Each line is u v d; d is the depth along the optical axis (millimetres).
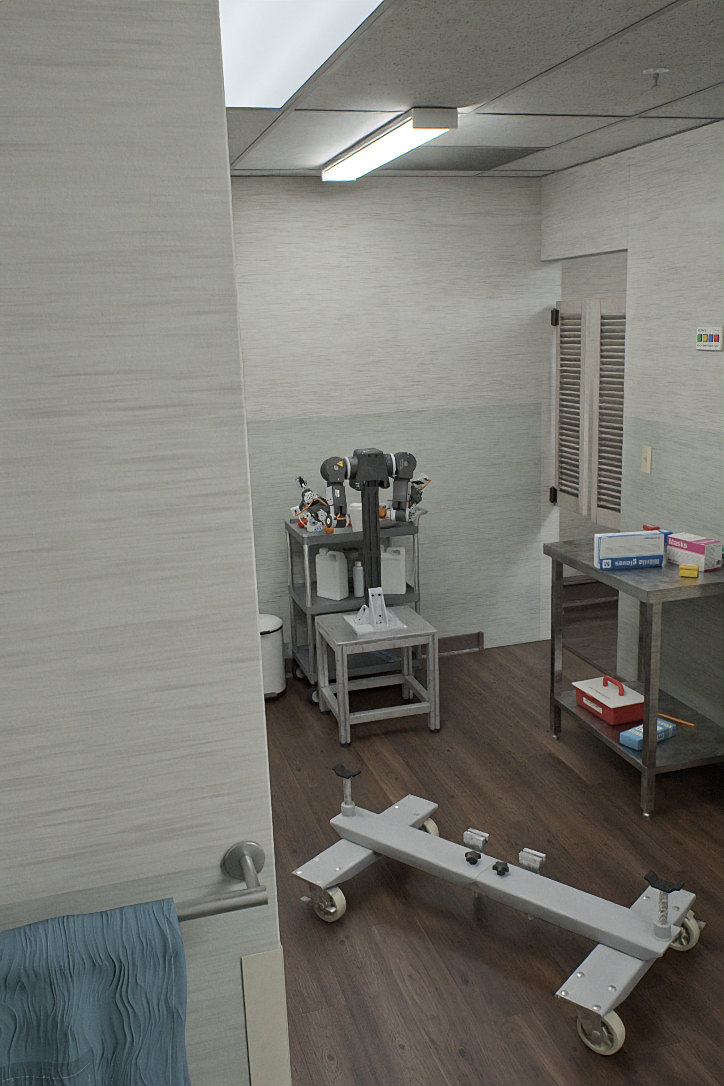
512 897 2703
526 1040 2423
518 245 4804
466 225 4707
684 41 2396
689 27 2276
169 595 803
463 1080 2305
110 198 725
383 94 2851
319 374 4657
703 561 3416
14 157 701
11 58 687
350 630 4148
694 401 3757
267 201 4417
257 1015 912
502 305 4848
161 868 854
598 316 4447
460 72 2622
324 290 4577
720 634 3747
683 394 3820
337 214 4519
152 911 784
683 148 3664
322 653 4382
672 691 4106
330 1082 2314
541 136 3648
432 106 3043
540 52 2448
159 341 757
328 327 4621
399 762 3949
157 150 728
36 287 724
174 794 842
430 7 2051
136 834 840
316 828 3465
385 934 2858
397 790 3718
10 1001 762
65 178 714
